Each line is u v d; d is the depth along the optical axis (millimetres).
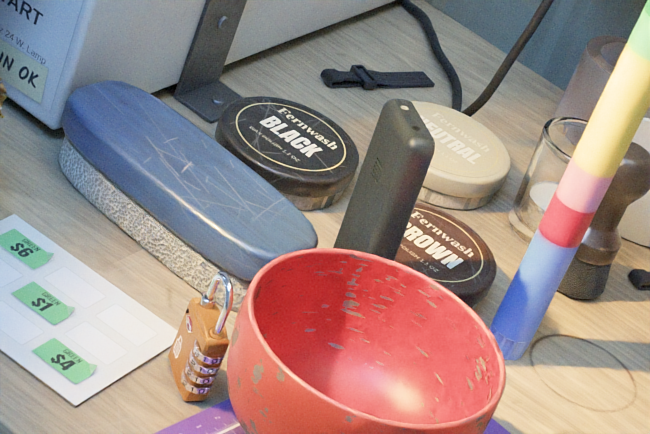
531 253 978
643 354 1057
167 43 1071
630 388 1026
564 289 1074
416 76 1229
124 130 985
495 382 848
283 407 802
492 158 1131
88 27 993
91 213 993
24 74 1024
